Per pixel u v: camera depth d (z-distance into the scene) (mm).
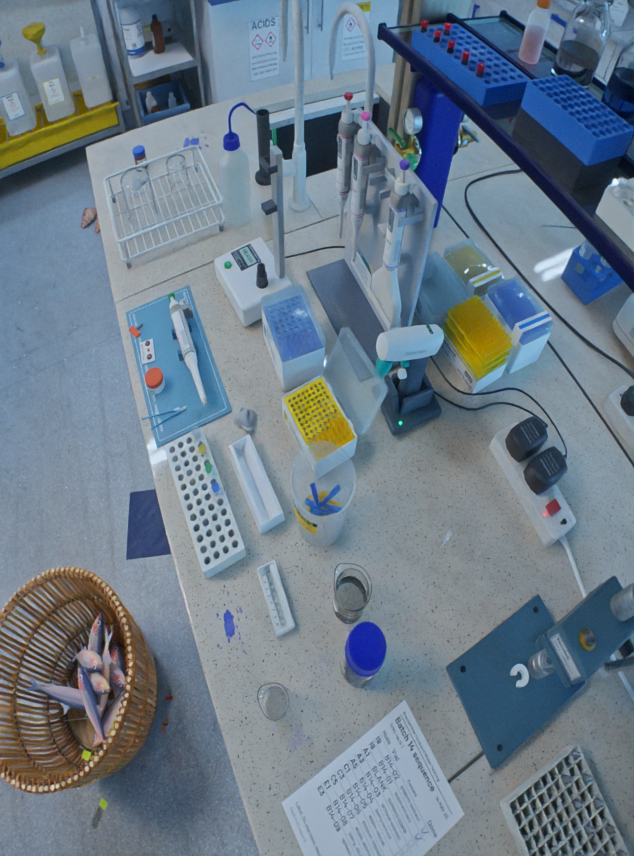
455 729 591
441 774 565
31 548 1599
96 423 1856
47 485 1719
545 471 702
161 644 1478
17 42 2279
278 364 804
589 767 566
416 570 693
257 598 666
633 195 476
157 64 2306
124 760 1156
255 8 2159
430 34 664
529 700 594
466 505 744
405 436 799
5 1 2132
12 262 2313
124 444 1816
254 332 895
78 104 2656
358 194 745
